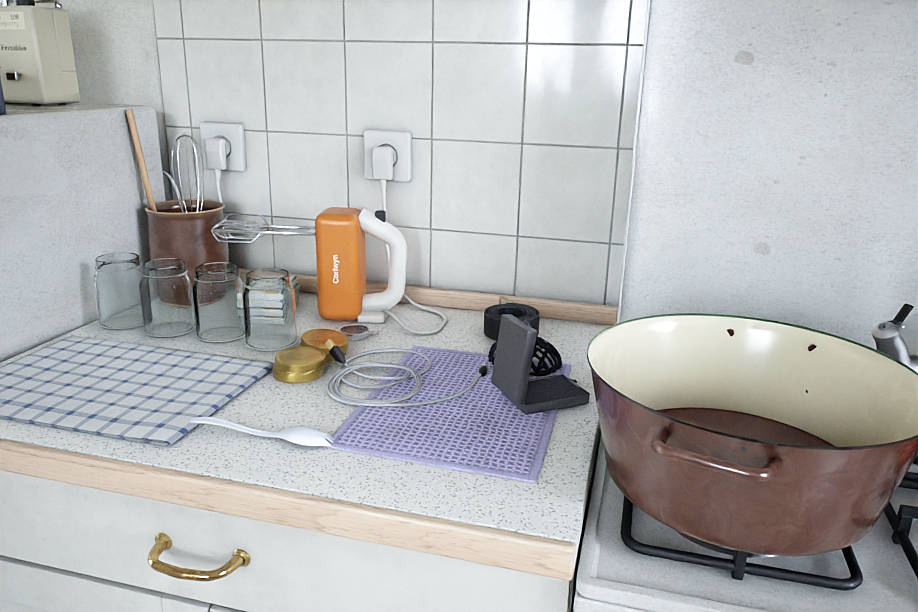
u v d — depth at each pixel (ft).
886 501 2.088
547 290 3.972
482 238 3.985
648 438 2.093
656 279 3.592
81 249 3.653
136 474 2.416
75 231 3.602
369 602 2.448
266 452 2.530
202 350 3.407
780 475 1.914
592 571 2.205
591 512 2.477
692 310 3.583
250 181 4.259
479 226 3.969
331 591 2.478
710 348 2.846
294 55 3.964
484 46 3.684
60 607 2.878
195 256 3.965
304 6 3.869
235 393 2.928
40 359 3.200
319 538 2.424
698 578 2.196
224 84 4.123
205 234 3.973
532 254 3.935
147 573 2.690
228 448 2.551
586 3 3.499
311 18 3.878
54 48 3.811
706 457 1.845
